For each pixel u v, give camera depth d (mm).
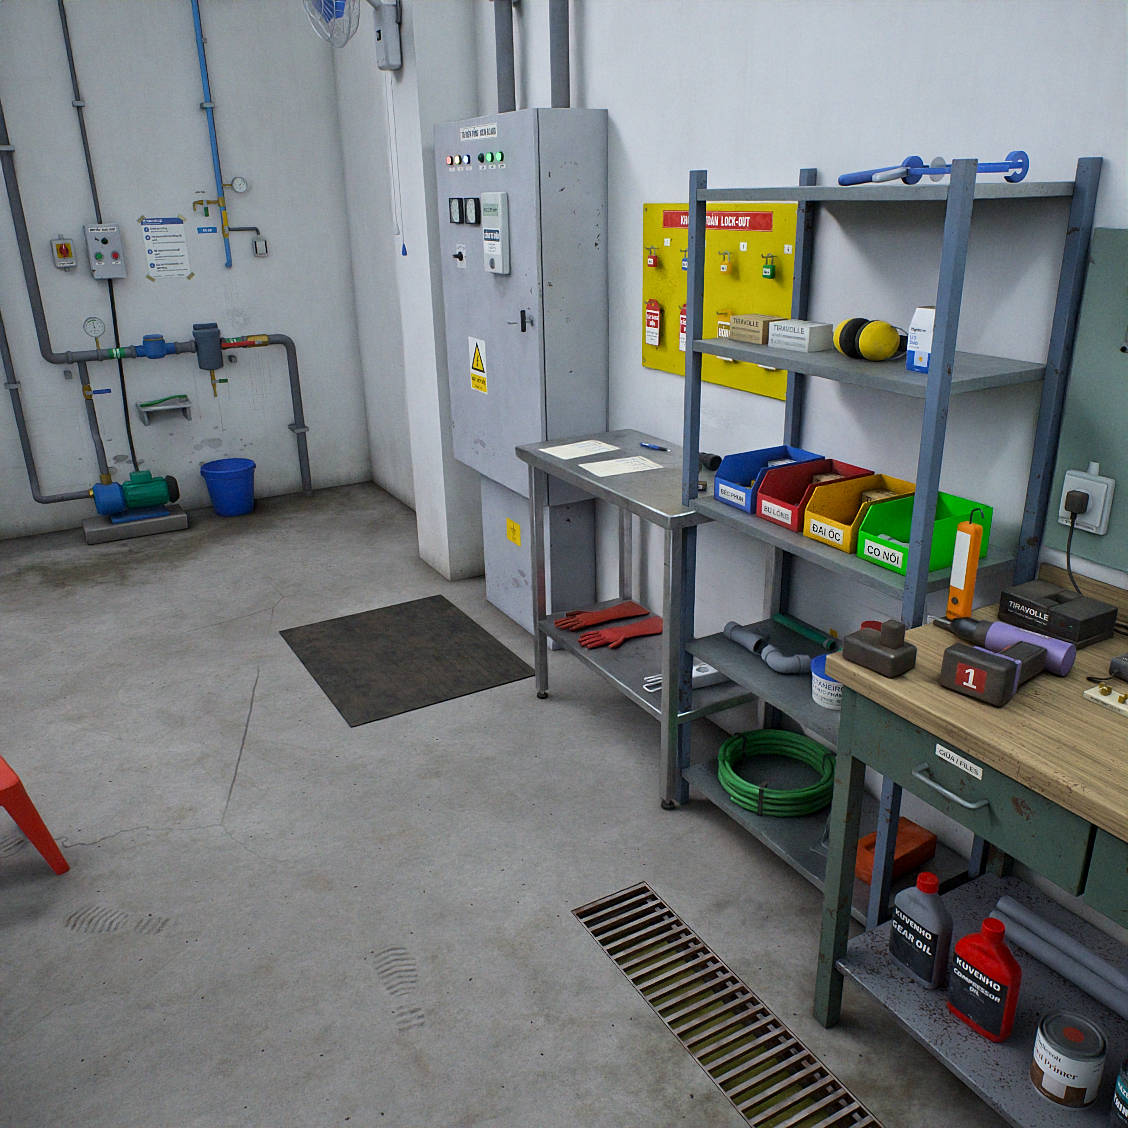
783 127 2470
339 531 5194
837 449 2521
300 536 5132
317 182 5415
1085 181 1789
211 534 5195
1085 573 1978
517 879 2547
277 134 5244
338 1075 1994
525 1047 2048
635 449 3076
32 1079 2001
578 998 2169
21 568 4780
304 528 5253
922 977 1932
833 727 2217
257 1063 2026
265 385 5611
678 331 3000
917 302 2212
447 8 3730
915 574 1891
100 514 5132
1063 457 1947
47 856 2581
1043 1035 1683
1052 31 1826
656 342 3078
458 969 2257
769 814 2569
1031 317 1974
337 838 2725
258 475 5748
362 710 3385
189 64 4950
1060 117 1844
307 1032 2098
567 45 3172
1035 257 1942
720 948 2301
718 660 2542
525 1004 2156
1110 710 1592
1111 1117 1601
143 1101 1947
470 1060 2021
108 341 5152
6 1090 1978
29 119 4699
